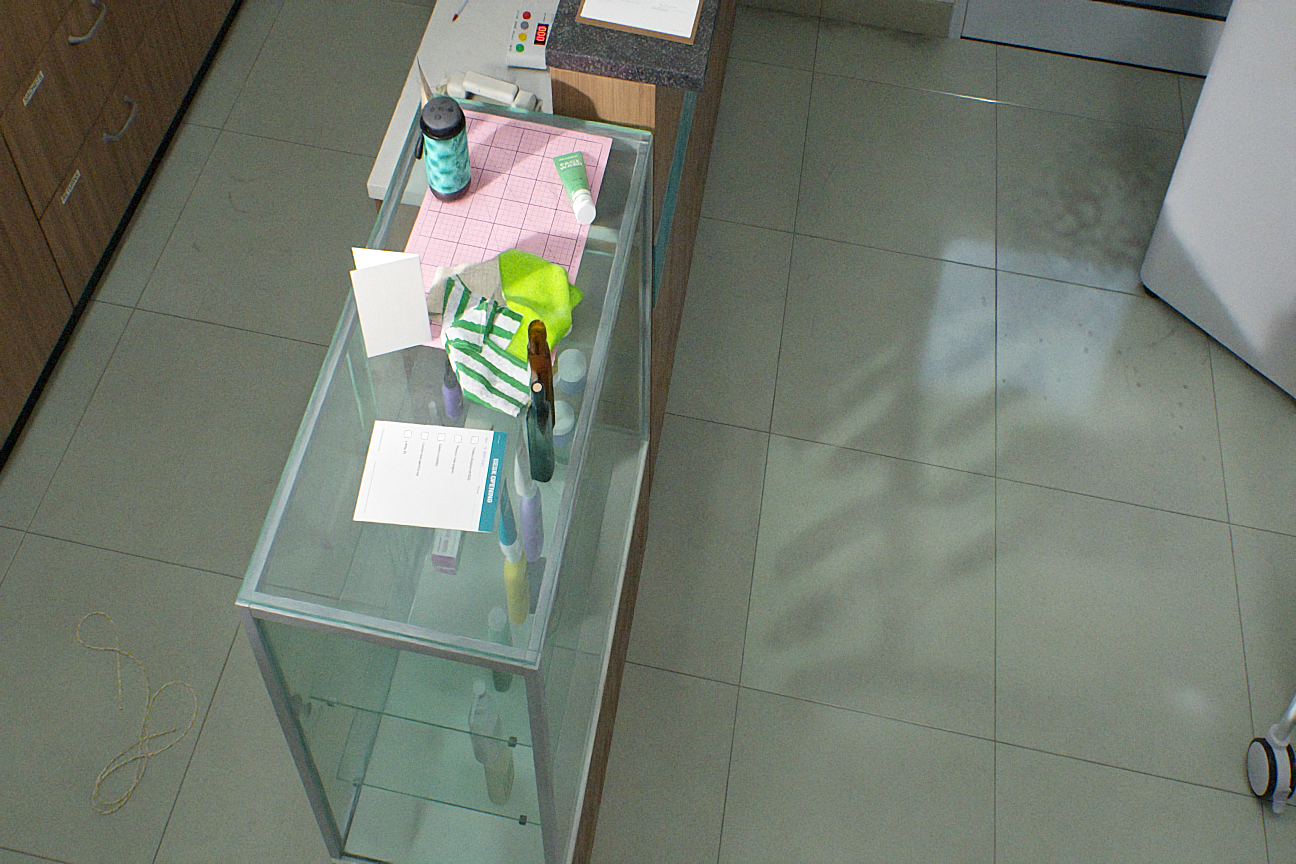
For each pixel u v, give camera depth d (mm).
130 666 2748
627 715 2720
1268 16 2740
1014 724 2734
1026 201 3592
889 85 3843
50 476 3004
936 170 3649
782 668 2790
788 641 2826
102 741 2655
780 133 3714
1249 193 2998
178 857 2530
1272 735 2599
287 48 3855
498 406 1850
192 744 2657
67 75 3008
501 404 1850
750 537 2968
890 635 2841
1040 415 3185
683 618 2849
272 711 2702
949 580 2921
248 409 3125
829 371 3242
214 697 2716
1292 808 2650
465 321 1911
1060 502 3046
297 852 2542
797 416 3162
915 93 3826
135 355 3205
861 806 2626
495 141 2163
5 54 2770
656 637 2822
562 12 2208
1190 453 3135
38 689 2713
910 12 3934
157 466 3028
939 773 2670
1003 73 3887
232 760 2641
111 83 3199
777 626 2845
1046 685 2786
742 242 3475
